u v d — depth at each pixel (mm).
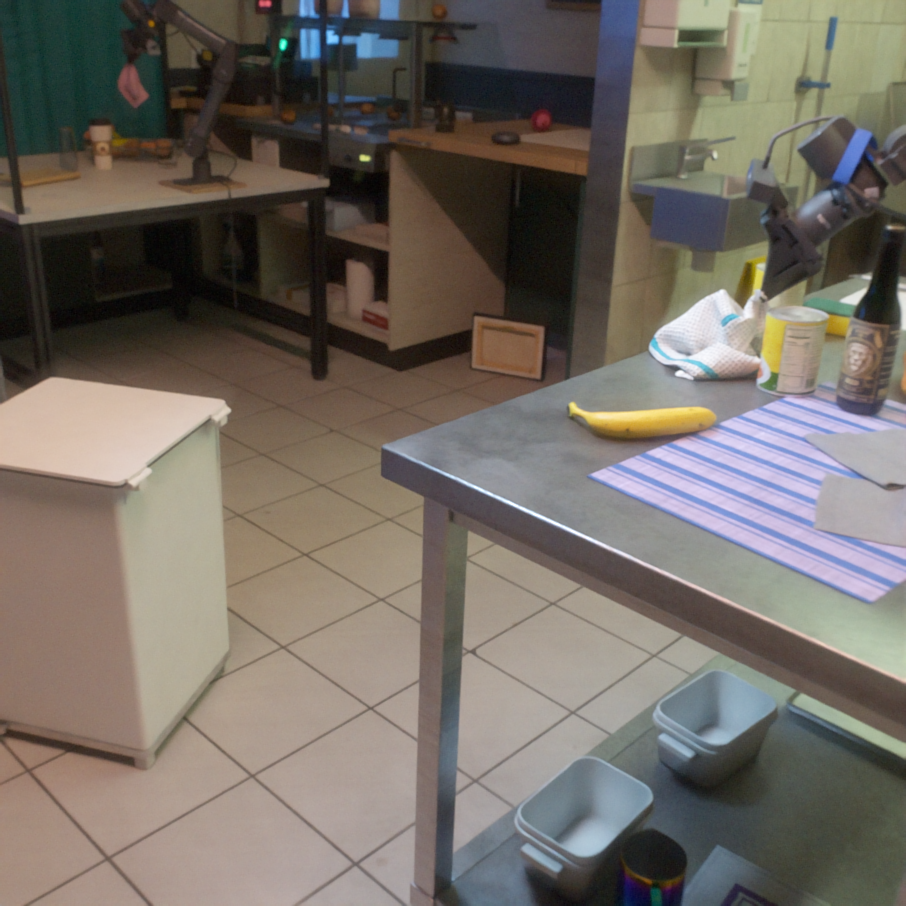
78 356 4097
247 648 2328
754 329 1420
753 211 2926
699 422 1205
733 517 1018
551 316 4197
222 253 4802
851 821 1560
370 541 2801
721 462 1140
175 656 1998
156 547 1865
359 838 1816
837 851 1503
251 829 1827
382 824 1849
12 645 1916
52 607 1851
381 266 4862
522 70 5480
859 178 1298
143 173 3621
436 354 4171
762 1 3236
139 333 4392
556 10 5234
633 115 2953
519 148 3302
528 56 5435
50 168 3528
